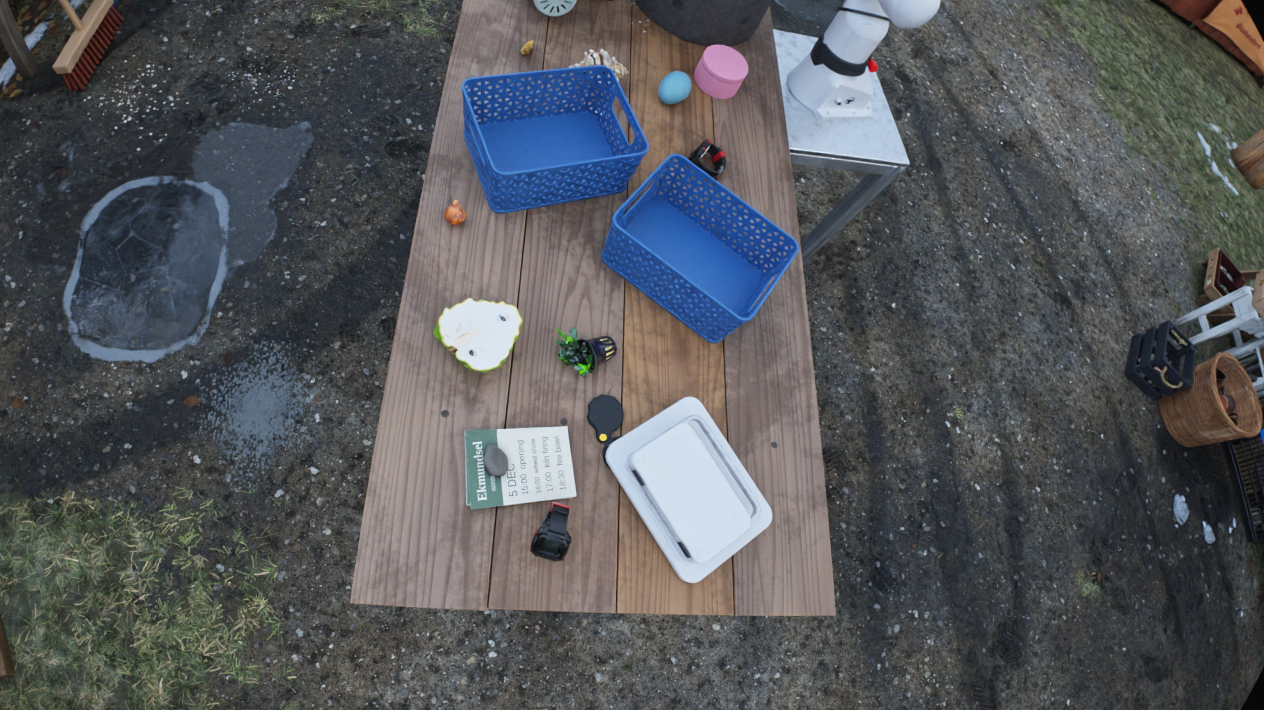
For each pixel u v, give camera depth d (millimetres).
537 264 1012
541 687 1451
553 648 1492
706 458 881
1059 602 1911
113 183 1629
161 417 1449
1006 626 1828
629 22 1290
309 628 1370
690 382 1002
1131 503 2159
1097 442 2221
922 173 2513
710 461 881
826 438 1912
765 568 917
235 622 1331
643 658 1535
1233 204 3347
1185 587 2088
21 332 1418
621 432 942
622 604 846
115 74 1754
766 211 1184
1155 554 2102
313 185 1789
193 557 1357
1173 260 2850
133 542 1324
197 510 1396
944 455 2005
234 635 1321
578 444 915
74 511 1315
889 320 2159
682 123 1215
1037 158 2807
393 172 1874
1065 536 2017
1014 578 1900
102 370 1447
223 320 1577
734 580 899
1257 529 2239
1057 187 2765
